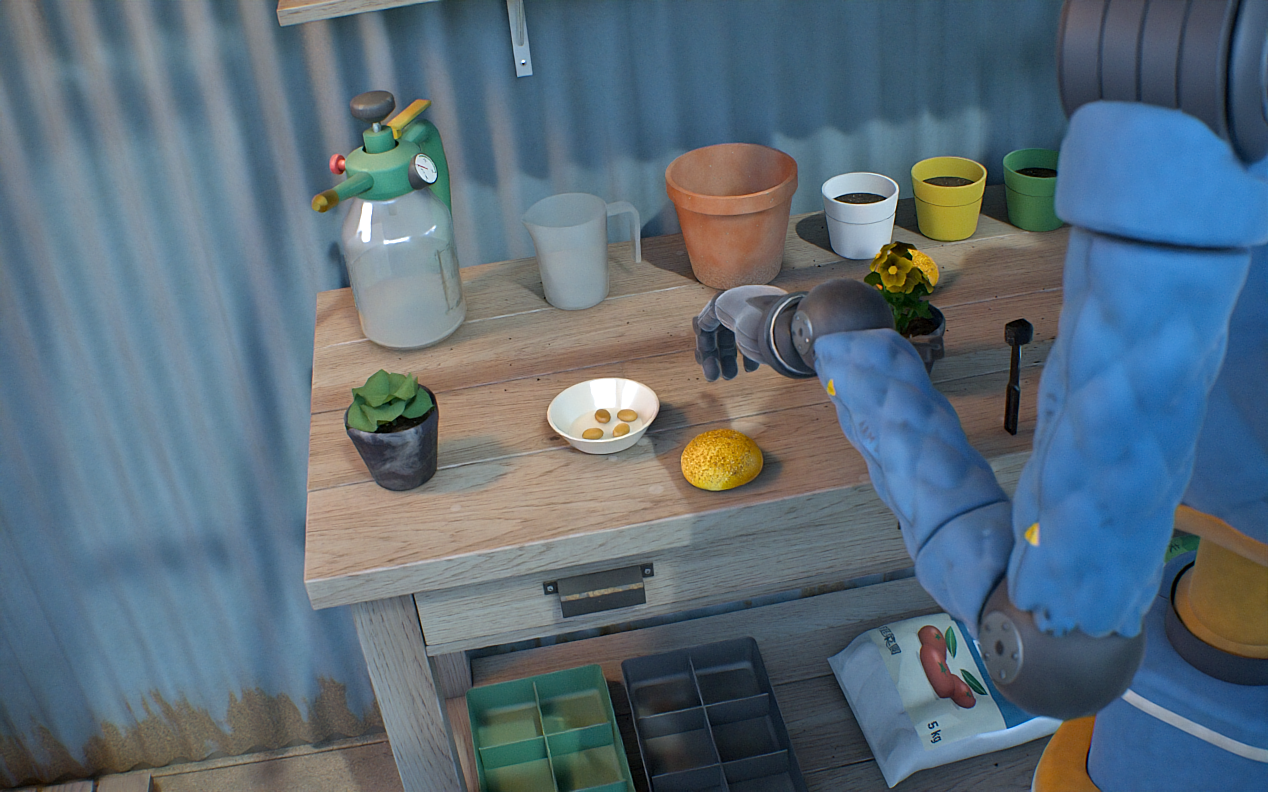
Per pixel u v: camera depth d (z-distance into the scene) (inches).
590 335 58.72
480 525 48.53
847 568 52.20
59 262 62.04
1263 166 24.30
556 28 60.01
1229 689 39.36
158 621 75.17
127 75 58.18
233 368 66.99
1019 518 27.69
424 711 52.66
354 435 49.16
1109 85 23.37
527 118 62.58
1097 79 23.50
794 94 64.20
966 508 31.27
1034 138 67.49
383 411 49.00
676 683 74.83
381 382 49.93
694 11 61.15
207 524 71.83
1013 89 65.19
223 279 64.01
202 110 59.92
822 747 69.96
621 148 63.68
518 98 61.73
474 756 72.74
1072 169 24.46
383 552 47.76
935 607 77.81
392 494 50.57
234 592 74.76
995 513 30.82
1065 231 62.60
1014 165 63.78
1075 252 25.21
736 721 71.93
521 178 63.73
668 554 50.33
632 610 51.67
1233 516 30.98
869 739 69.30
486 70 61.00
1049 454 26.34
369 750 81.66
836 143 65.55
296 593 75.60
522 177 63.72
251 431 69.16
